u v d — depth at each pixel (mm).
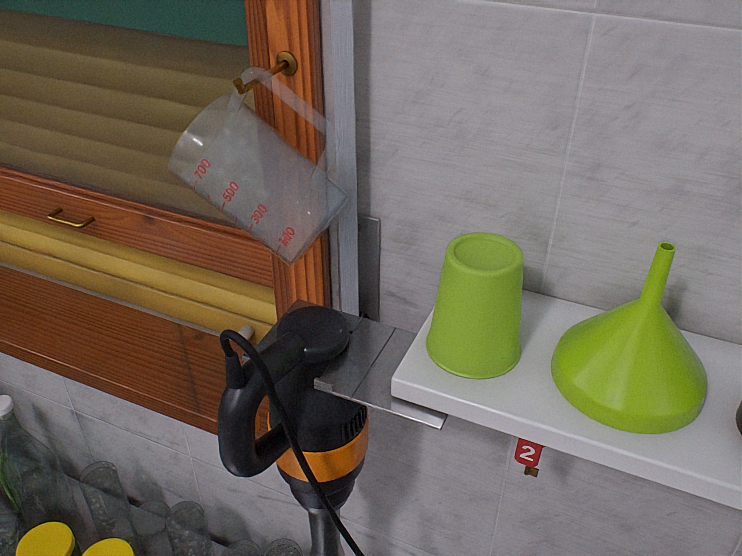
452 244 528
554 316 611
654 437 498
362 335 625
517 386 540
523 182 585
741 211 522
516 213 605
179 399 1014
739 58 466
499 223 618
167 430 1084
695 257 558
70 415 1199
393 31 559
